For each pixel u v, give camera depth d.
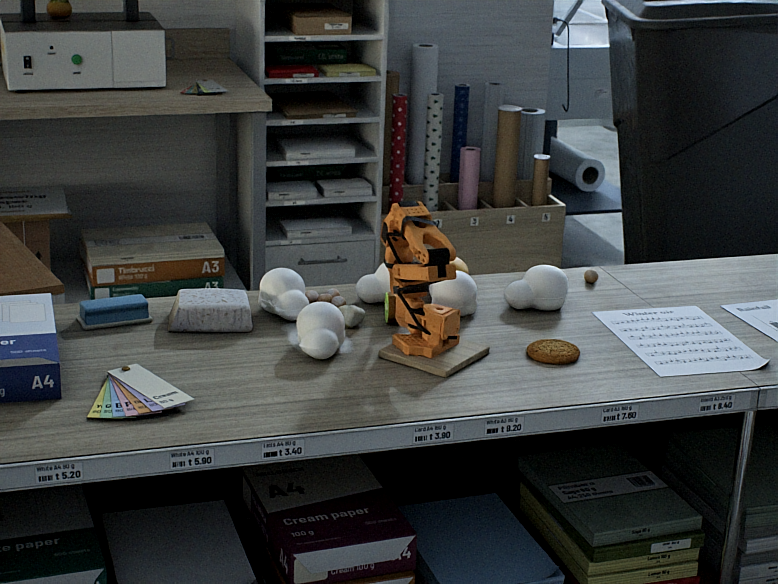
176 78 4.332
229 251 4.868
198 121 4.737
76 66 4.054
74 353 2.264
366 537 2.194
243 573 2.190
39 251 4.298
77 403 2.086
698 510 2.563
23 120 4.558
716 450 2.596
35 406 2.070
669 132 4.494
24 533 2.135
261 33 4.318
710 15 4.357
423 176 4.934
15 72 4.008
